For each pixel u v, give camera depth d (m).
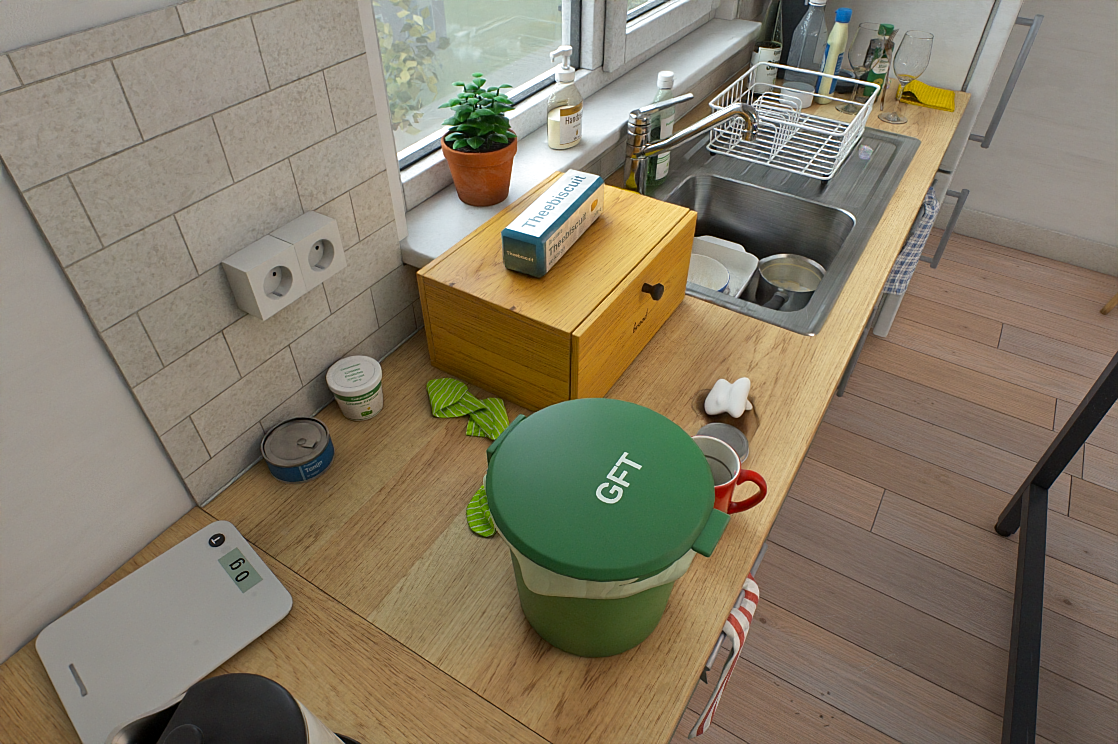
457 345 0.984
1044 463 1.723
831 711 1.567
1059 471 1.714
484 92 0.997
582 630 0.670
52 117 0.564
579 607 0.635
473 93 0.988
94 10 0.570
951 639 1.694
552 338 0.866
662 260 1.002
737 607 0.862
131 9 0.594
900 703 1.579
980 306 2.706
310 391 0.953
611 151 1.486
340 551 0.811
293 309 0.871
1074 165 2.730
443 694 0.690
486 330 0.928
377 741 0.656
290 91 0.751
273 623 0.726
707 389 1.017
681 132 1.271
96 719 0.650
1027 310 2.689
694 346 1.089
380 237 0.961
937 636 1.700
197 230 0.716
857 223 1.367
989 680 1.618
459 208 1.086
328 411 0.980
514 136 1.045
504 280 0.924
